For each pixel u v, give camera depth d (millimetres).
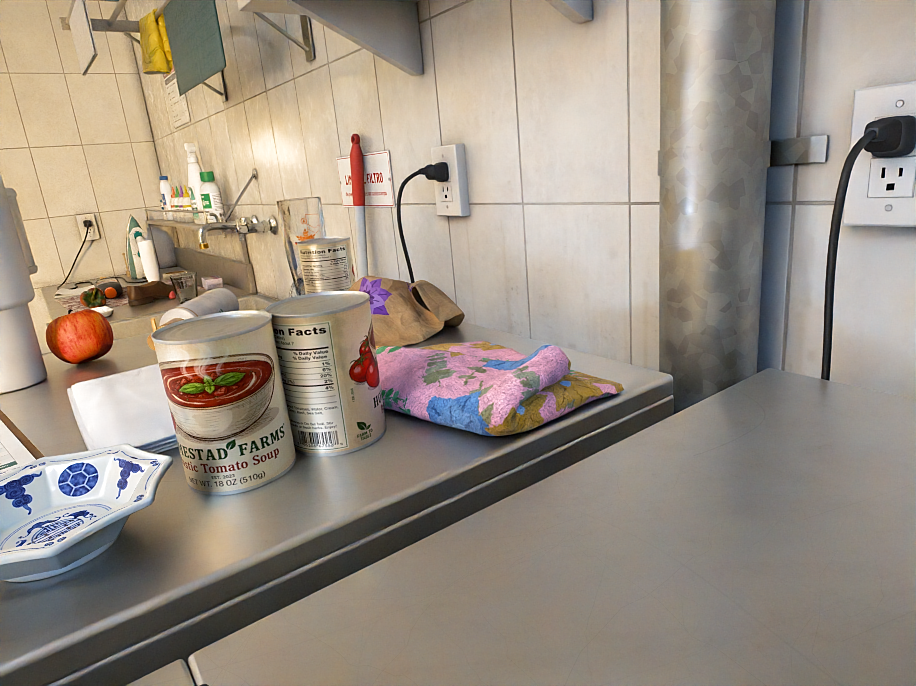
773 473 385
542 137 850
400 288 798
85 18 1382
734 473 389
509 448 456
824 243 585
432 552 338
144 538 378
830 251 472
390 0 977
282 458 441
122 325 1826
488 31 887
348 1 936
